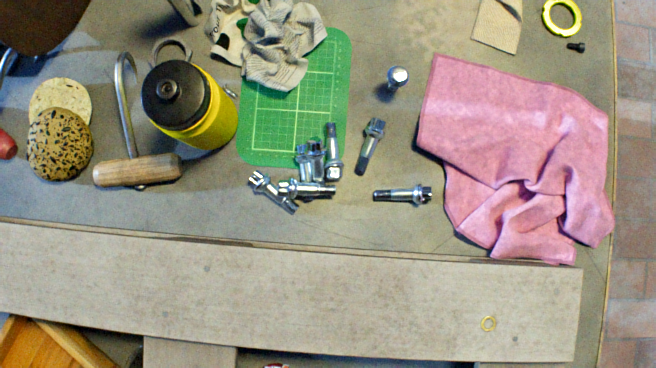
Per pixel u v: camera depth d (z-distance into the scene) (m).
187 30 0.730
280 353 0.715
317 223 0.721
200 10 0.703
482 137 0.696
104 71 0.728
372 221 0.721
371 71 0.727
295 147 0.722
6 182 0.723
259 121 0.723
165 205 0.722
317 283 0.574
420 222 0.721
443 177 0.722
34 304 0.573
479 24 0.725
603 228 0.693
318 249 0.700
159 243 0.575
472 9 0.729
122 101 0.663
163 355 0.592
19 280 0.574
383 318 0.573
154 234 0.701
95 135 0.725
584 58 0.728
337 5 0.730
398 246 0.720
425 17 0.730
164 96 0.523
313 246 0.701
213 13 0.694
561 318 0.572
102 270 0.575
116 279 0.574
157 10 0.731
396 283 0.574
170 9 0.731
